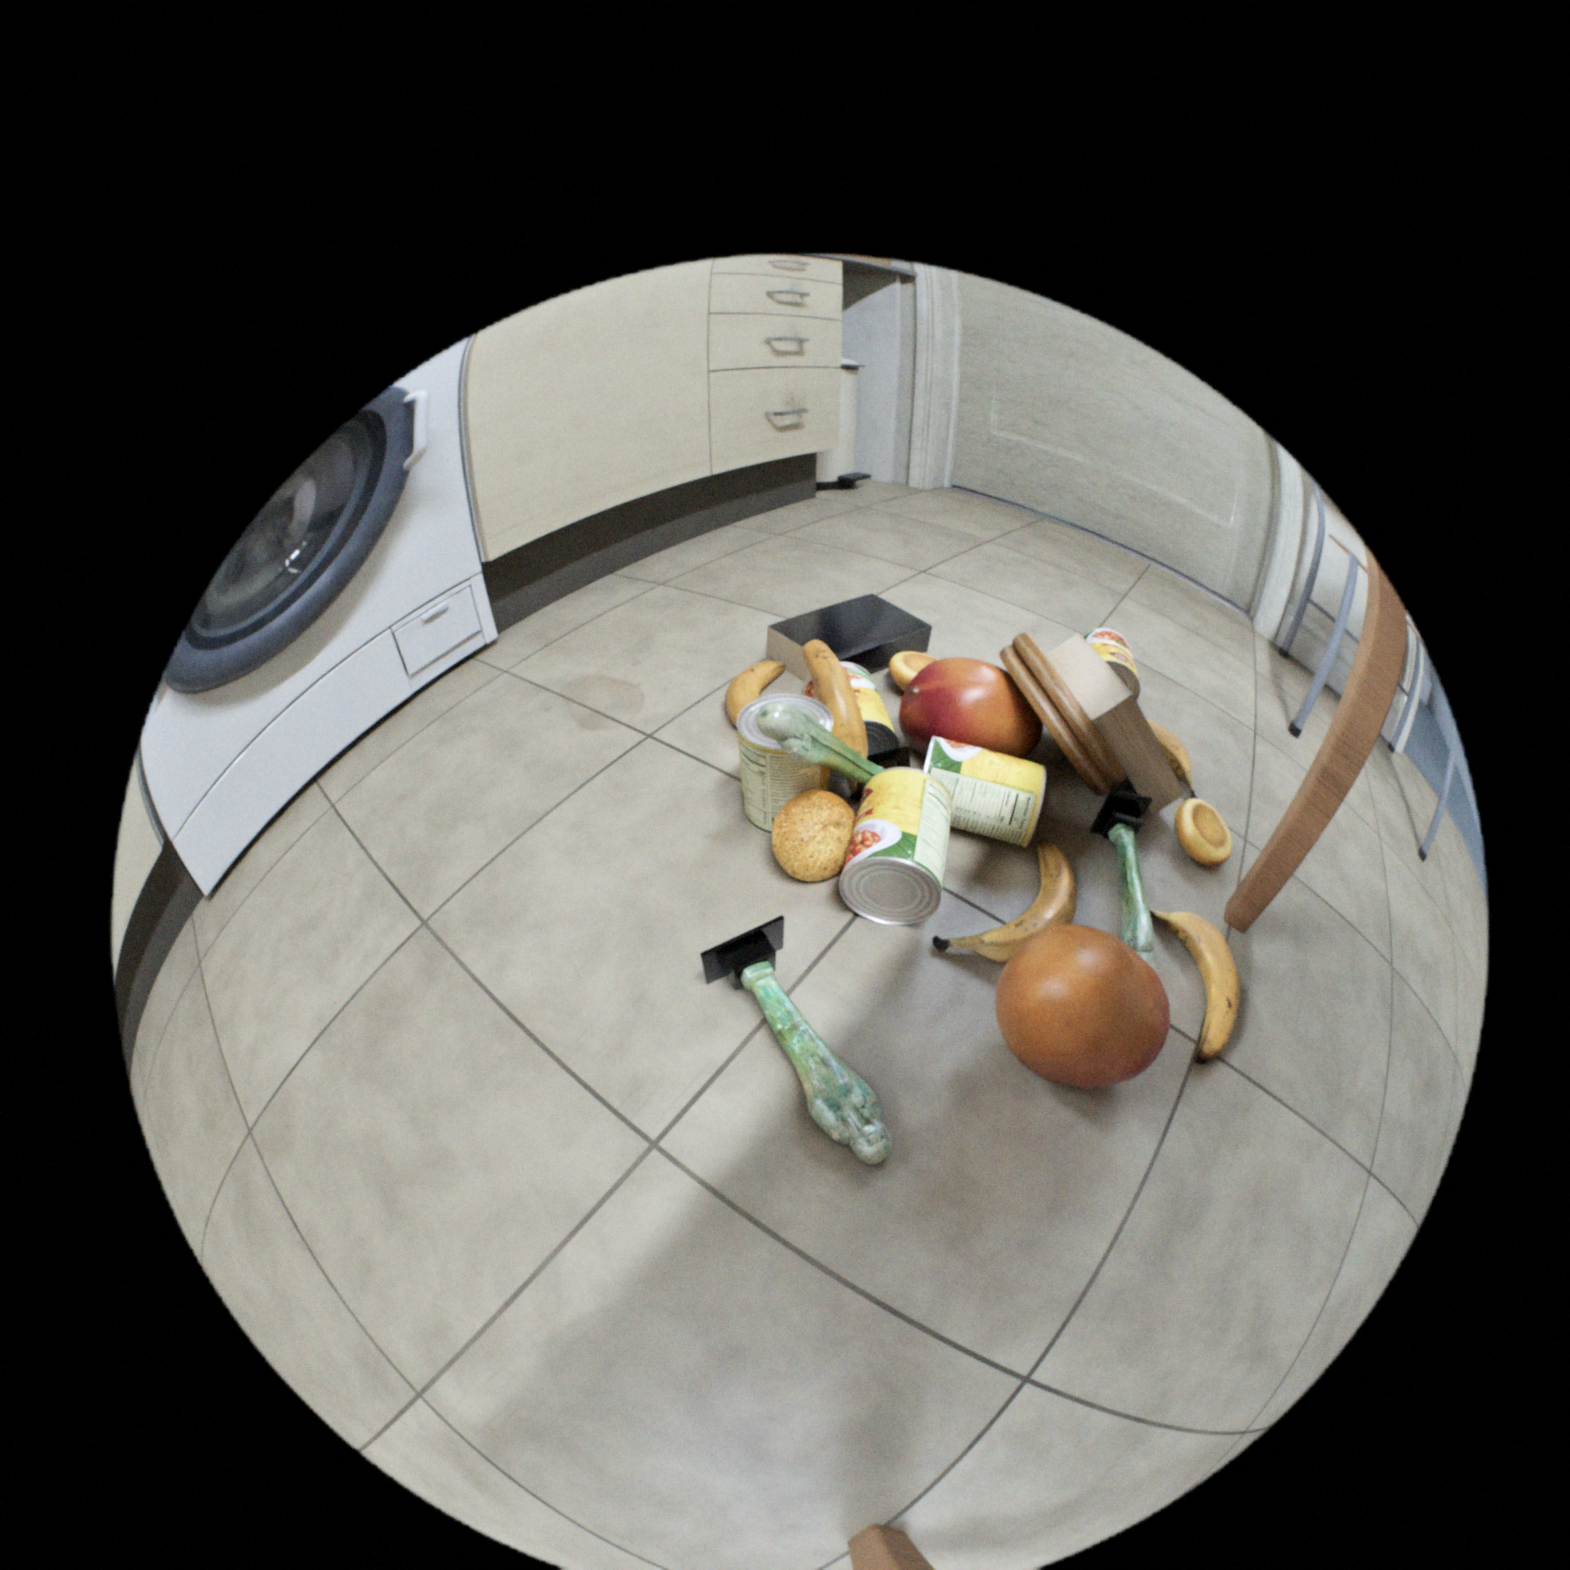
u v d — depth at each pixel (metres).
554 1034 0.437
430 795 0.588
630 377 0.564
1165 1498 0.170
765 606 0.804
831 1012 0.451
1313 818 0.361
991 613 0.818
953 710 0.523
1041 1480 0.238
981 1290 0.336
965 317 0.765
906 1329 0.323
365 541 0.437
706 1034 0.441
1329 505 0.448
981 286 0.559
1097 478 1.052
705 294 0.457
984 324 0.764
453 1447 0.232
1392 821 0.635
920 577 0.885
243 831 0.528
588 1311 0.324
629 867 0.526
